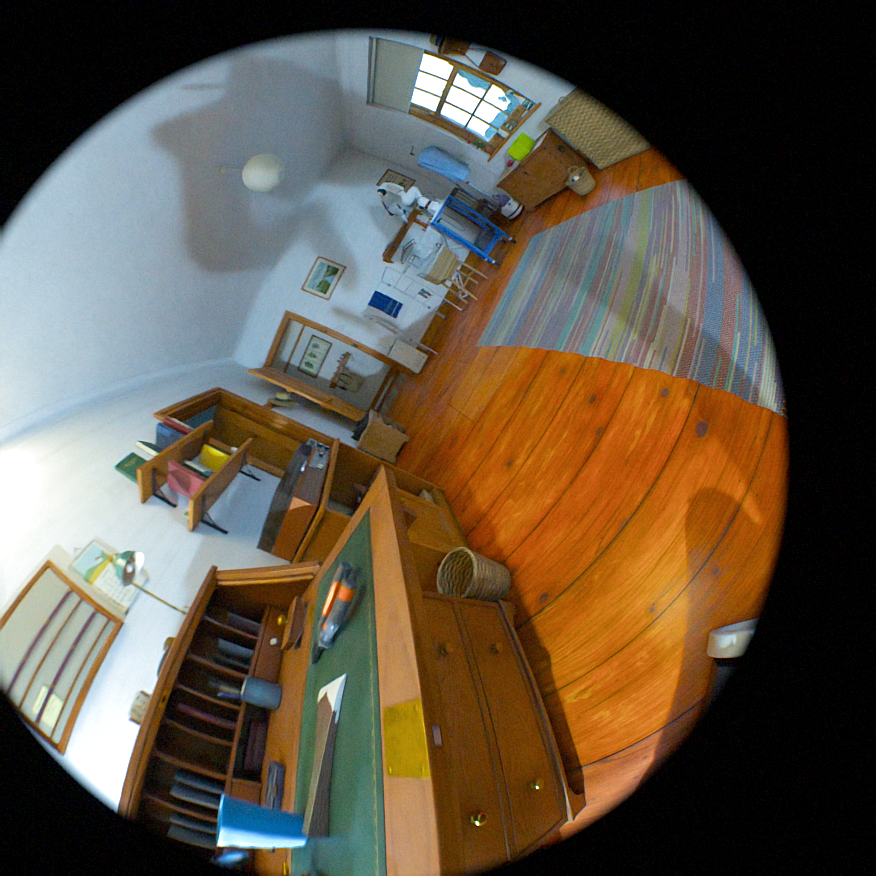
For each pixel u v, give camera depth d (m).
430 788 0.054
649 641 0.215
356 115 1.031
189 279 1.453
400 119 0.991
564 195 0.863
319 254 2.618
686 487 0.270
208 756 0.243
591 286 0.718
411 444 2.441
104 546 0.566
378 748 0.106
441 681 0.386
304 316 3.020
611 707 0.191
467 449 1.483
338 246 2.571
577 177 0.549
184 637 0.391
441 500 1.387
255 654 0.485
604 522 0.519
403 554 0.248
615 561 0.432
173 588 0.647
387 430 2.495
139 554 0.511
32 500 0.397
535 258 1.252
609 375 0.619
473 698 0.357
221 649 0.525
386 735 0.111
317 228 2.427
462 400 1.783
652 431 0.416
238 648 0.502
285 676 0.410
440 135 1.088
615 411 0.576
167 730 0.246
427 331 3.109
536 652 0.520
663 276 0.294
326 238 2.508
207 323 2.122
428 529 1.044
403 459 2.480
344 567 0.311
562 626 0.493
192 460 1.240
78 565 0.432
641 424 0.461
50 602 0.262
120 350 1.135
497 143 0.905
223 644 0.500
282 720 0.293
